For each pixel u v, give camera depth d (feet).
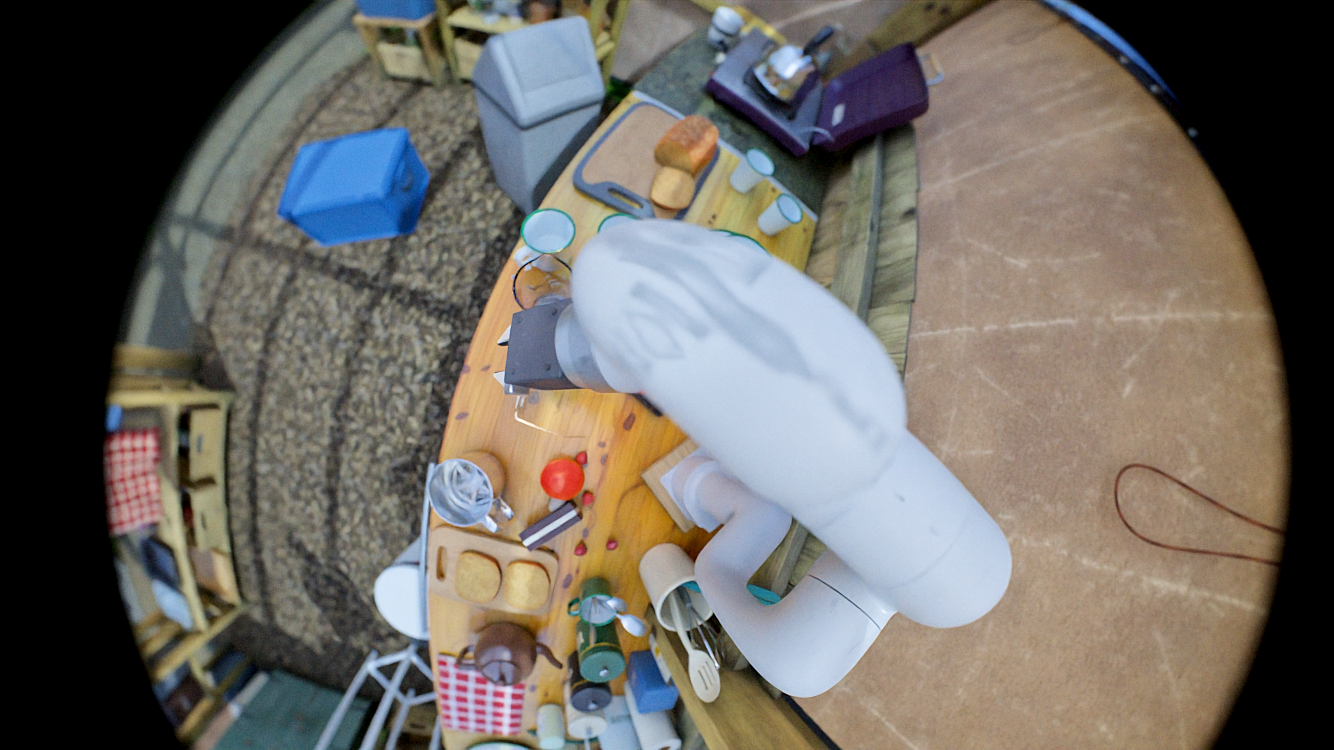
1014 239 0.772
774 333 0.246
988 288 0.936
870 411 0.232
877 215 1.510
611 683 2.038
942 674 0.762
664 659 1.633
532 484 1.574
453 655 1.398
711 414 0.279
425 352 3.024
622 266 0.300
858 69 1.360
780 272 0.261
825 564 0.646
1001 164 0.724
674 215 1.598
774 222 1.821
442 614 1.357
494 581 1.426
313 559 2.261
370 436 2.761
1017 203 0.709
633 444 1.829
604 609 1.794
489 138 1.890
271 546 1.748
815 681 0.484
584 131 2.142
